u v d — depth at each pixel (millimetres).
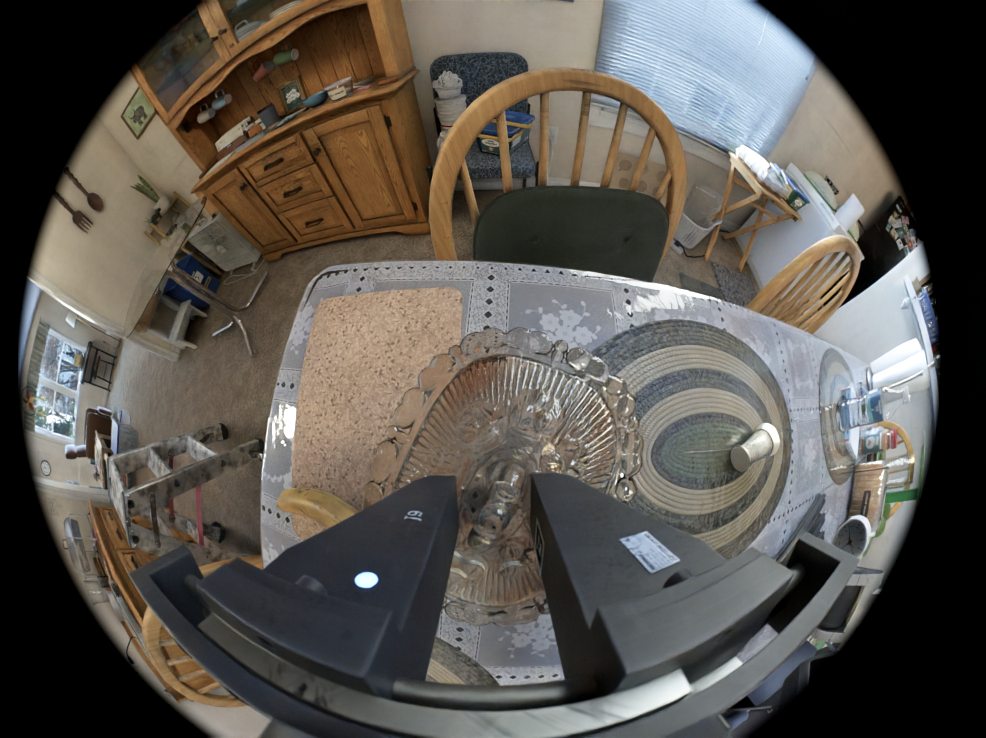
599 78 155
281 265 1341
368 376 254
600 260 397
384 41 360
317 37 313
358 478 224
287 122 546
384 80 508
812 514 125
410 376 251
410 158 865
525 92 184
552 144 985
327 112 536
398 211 1109
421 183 1056
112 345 1487
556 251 385
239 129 548
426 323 267
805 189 412
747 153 544
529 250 390
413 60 567
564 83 169
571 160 1121
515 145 793
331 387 253
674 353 241
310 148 689
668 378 234
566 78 162
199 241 997
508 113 764
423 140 980
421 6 299
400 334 265
